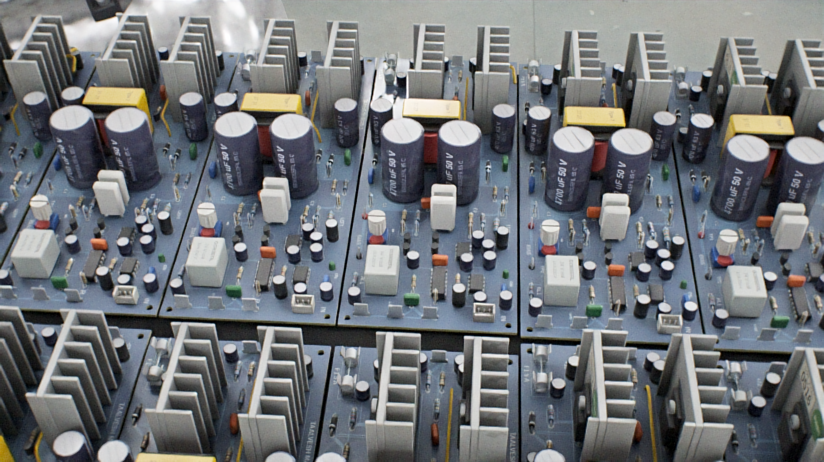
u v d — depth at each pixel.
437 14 1.595
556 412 0.448
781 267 0.507
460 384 0.457
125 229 0.524
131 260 0.509
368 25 1.575
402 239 0.523
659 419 0.438
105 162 0.553
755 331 0.479
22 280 0.506
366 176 0.557
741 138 0.514
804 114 0.550
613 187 0.523
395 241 0.522
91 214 0.538
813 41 0.569
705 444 0.401
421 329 0.483
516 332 0.480
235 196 0.547
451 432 0.442
